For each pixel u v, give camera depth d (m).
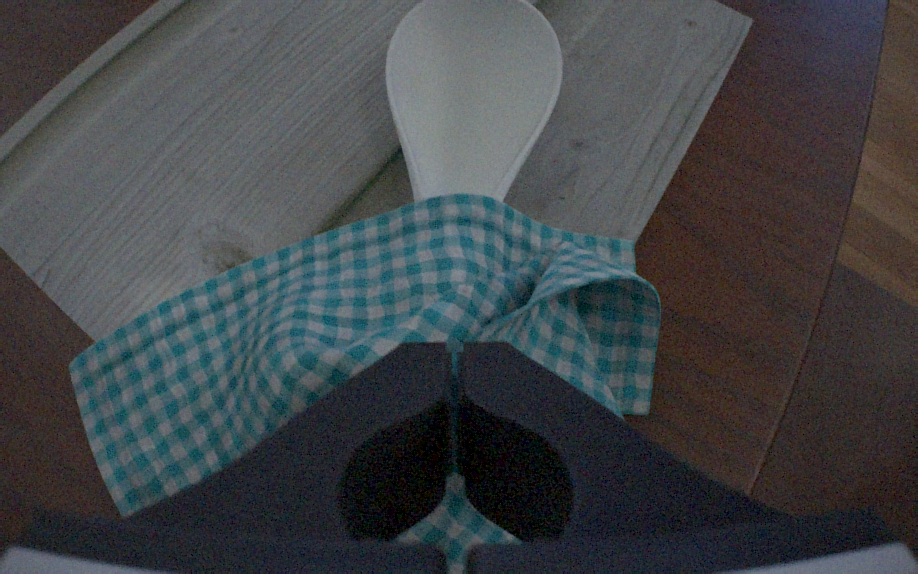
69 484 0.170
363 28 0.266
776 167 0.239
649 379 0.188
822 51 0.280
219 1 0.276
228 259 0.208
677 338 0.201
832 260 0.219
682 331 0.202
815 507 0.448
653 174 0.230
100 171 0.225
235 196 0.220
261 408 0.159
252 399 0.162
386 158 0.230
